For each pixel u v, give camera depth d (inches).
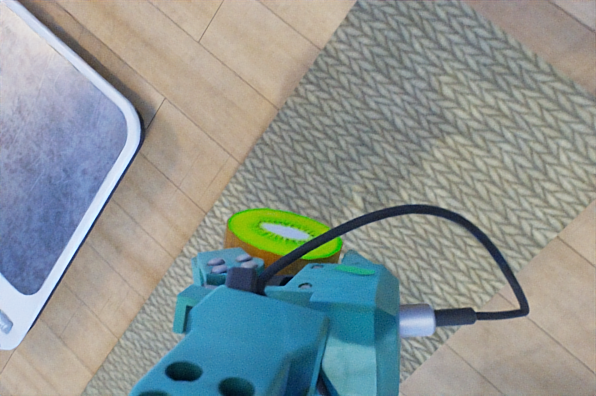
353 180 10.11
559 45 8.62
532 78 8.70
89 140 11.47
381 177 9.90
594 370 9.20
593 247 8.90
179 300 4.47
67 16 12.21
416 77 9.38
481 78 8.99
